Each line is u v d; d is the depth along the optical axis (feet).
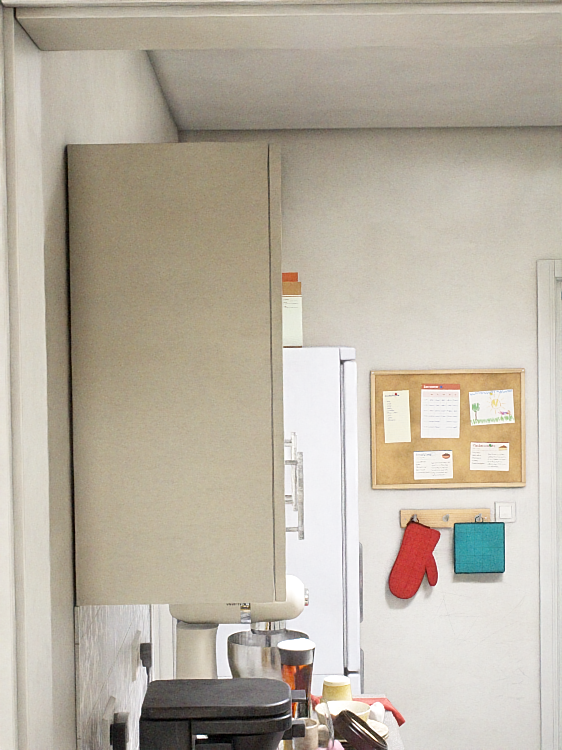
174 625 14.856
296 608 10.817
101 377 7.051
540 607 17.683
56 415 6.590
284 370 15.404
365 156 17.500
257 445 7.075
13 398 3.380
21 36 3.451
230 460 7.075
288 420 15.422
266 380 7.065
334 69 13.455
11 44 3.352
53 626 6.396
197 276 7.043
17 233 3.370
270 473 7.081
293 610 10.814
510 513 17.636
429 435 17.591
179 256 7.038
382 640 17.702
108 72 9.179
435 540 17.457
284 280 16.324
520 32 3.591
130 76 10.811
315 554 15.475
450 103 15.618
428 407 17.579
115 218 7.027
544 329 17.567
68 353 7.039
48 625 3.745
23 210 3.442
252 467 7.078
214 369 7.059
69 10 3.352
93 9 3.353
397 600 17.688
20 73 3.428
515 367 17.617
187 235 7.035
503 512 17.638
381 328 17.573
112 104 9.407
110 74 9.305
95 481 7.068
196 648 10.796
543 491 17.634
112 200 7.023
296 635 11.200
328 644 15.510
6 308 3.339
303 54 12.694
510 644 17.730
